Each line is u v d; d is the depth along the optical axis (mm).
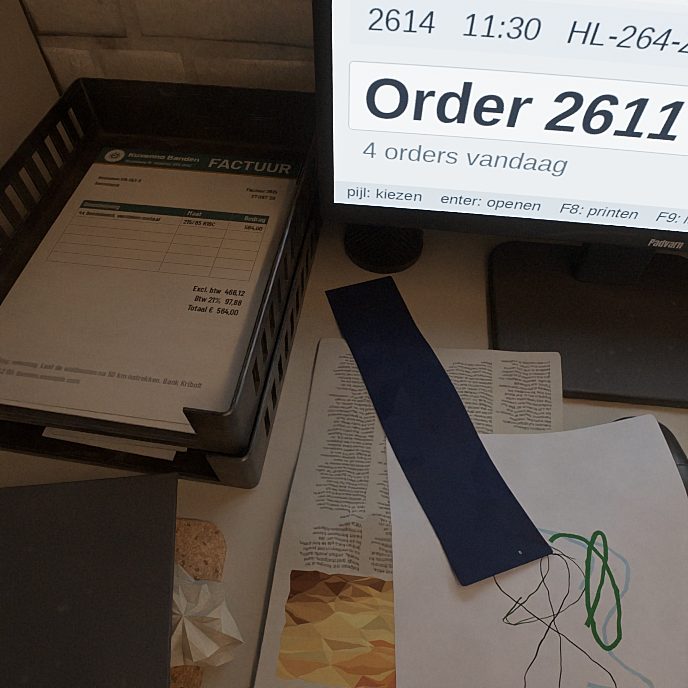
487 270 545
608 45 295
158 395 379
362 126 355
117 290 436
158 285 439
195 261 454
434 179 383
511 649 328
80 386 383
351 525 369
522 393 448
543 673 321
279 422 446
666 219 387
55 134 497
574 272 517
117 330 412
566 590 345
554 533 370
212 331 411
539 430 434
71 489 365
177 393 380
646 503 370
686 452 429
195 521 394
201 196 504
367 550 361
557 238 415
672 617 336
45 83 577
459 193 391
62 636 320
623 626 333
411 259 540
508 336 480
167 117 542
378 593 346
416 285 533
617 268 496
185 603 338
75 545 346
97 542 347
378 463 415
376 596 346
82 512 357
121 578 336
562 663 323
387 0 290
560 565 354
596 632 332
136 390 381
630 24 285
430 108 340
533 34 296
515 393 449
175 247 464
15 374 389
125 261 455
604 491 384
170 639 320
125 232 475
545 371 453
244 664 343
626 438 404
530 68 312
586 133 341
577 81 314
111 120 554
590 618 336
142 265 452
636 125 332
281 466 423
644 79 308
